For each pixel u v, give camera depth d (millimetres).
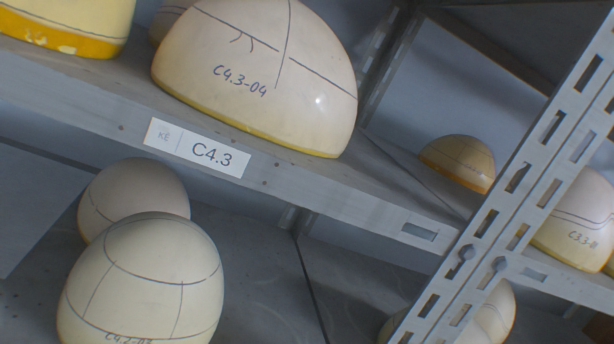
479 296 373
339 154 359
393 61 717
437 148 695
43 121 724
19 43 230
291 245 760
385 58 694
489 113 934
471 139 696
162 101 262
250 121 287
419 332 375
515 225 344
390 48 690
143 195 487
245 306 528
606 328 1125
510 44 694
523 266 373
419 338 379
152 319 343
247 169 268
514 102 937
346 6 760
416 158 723
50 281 411
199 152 255
